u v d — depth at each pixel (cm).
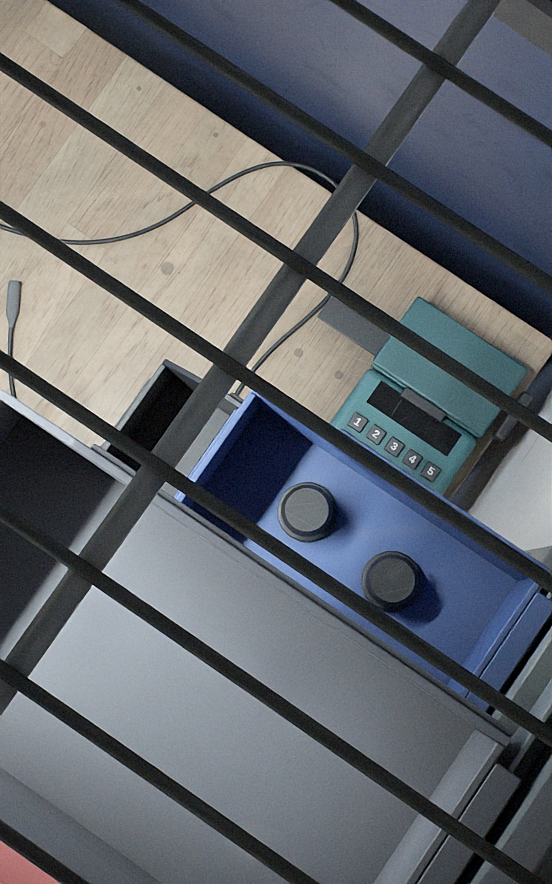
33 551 57.6
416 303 141.1
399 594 69.5
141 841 56.4
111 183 146.4
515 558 34.4
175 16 143.6
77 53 147.5
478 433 140.0
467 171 131.5
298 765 56.5
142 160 35.2
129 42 161.7
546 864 34.7
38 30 147.8
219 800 56.4
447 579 71.0
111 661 57.1
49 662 57.2
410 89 35.8
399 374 140.5
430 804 33.9
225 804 56.4
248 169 146.0
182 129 146.8
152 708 56.9
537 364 144.7
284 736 56.6
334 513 71.2
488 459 168.1
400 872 51.2
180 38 35.5
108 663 57.1
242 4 129.0
